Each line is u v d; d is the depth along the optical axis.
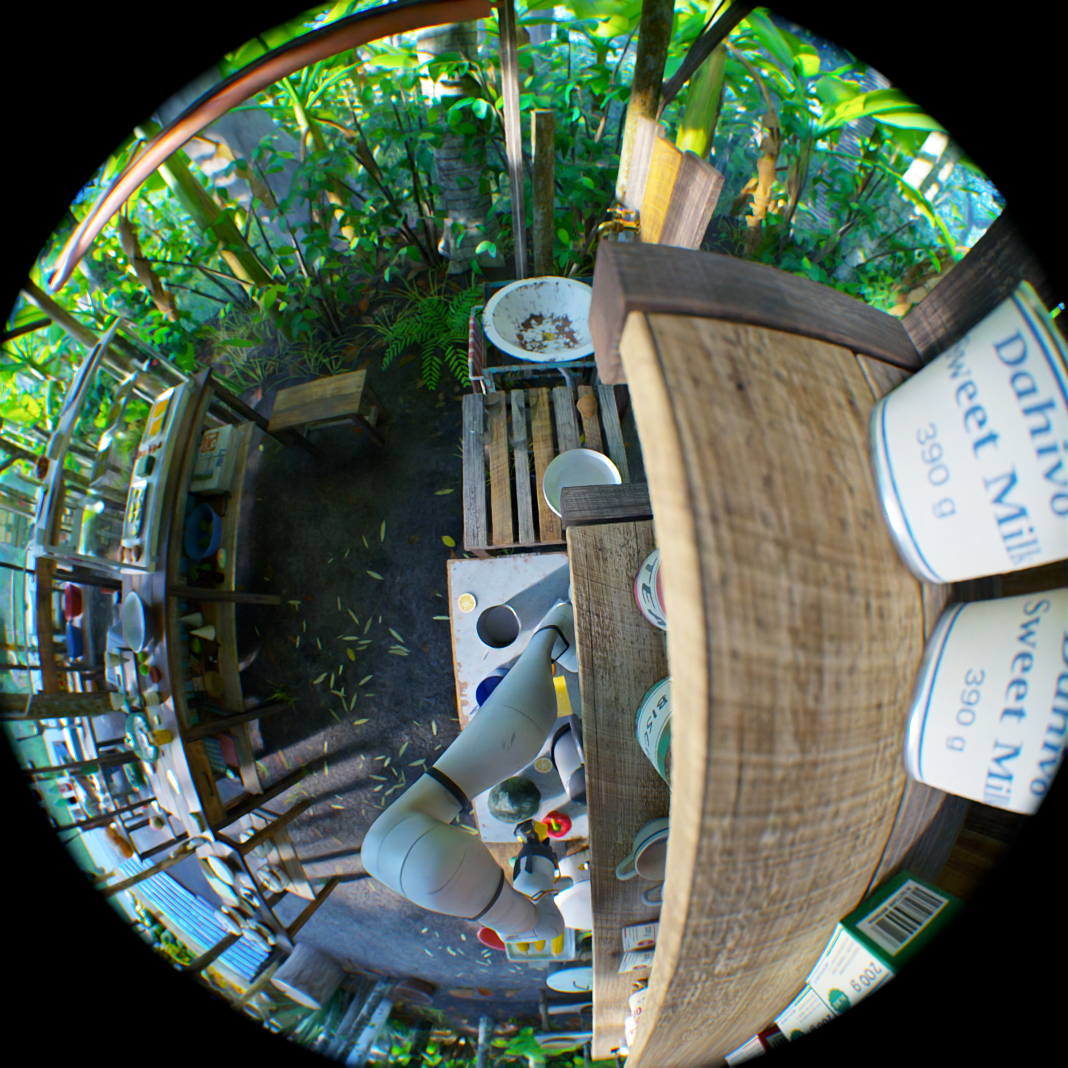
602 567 0.373
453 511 1.763
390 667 1.602
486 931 1.139
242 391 1.910
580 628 0.360
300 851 1.294
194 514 1.283
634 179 0.605
